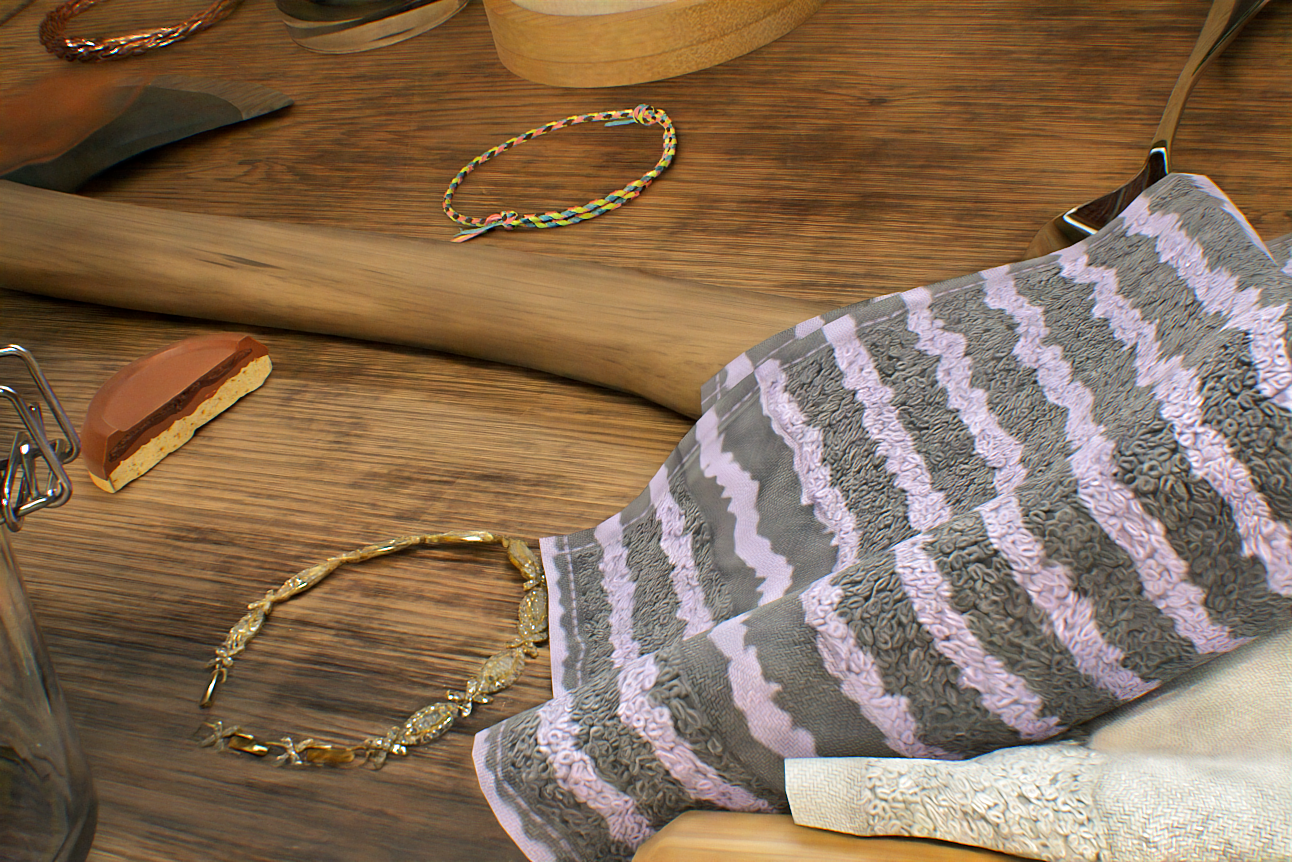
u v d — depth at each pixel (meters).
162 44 0.768
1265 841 0.316
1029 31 0.628
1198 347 0.362
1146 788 0.326
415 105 0.681
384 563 0.486
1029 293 0.435
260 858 0.416
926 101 0.607
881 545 0.404
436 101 0.680
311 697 0.451
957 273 0.531
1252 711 0.343
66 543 0.522
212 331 0.592
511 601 0.465
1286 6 0.607
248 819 0.424
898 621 0.346
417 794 0.421
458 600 0.469
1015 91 0.600
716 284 0.552
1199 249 0.396
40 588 0.509
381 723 0.441
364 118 0.682
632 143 0.626
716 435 0.449
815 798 0.342
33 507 0.386
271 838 0.418
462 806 0.416
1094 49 0.610
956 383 0.420
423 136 0.661
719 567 0.428
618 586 0.448
